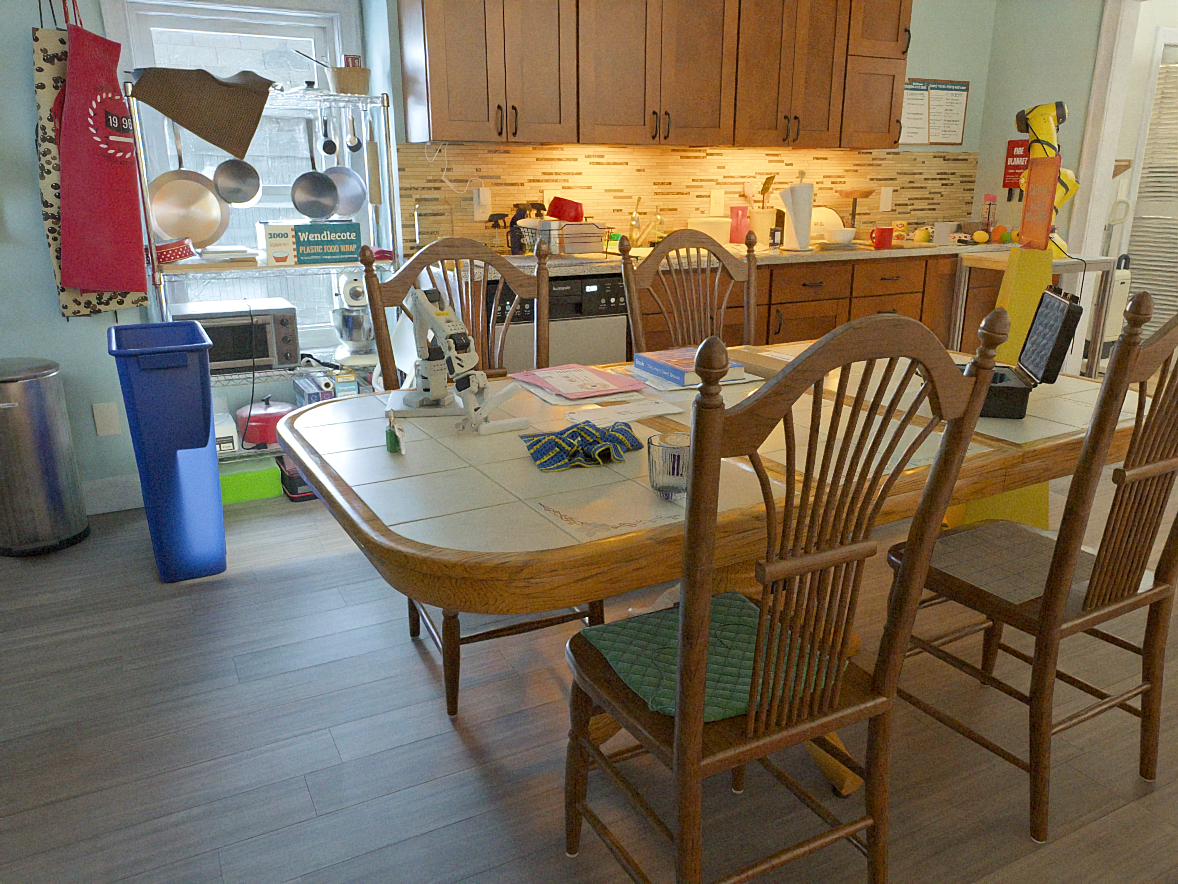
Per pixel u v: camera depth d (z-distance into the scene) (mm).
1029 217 2679
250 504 3527
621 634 1604
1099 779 1947
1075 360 4805
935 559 1942
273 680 2313
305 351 3971
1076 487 1549
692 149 4202
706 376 1006
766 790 1906
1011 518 2769
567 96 3517
